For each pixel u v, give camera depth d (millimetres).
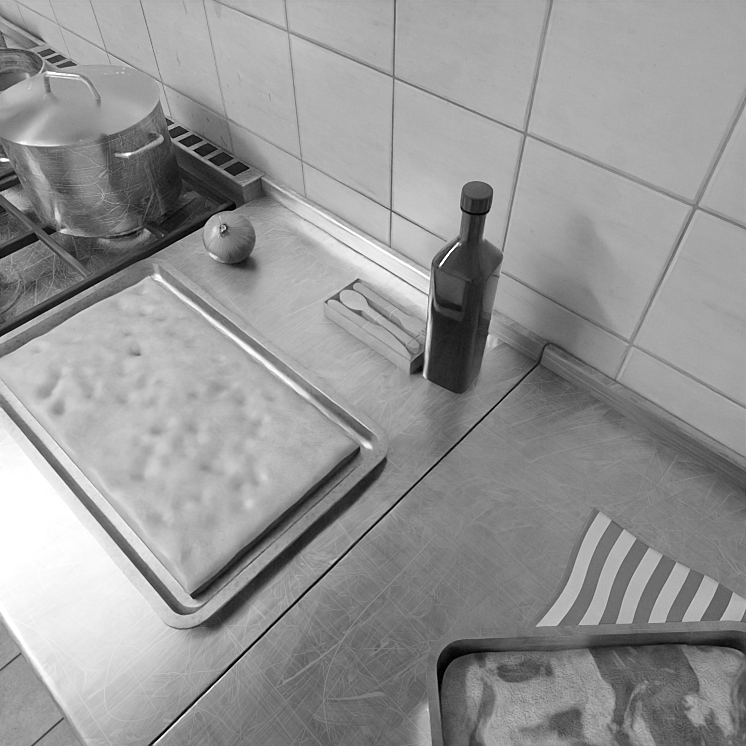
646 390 786
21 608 654
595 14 569
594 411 819
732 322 649
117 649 628
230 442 757
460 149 773
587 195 684
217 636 636
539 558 690
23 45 1537
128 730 582
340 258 1018
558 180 699
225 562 670
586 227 709
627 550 694
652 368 759
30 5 1415
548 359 852
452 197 830
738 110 532
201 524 687
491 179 765
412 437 793
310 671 615
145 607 655
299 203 1066
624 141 619
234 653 626
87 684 607
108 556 691
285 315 933
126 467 739
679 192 610
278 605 656
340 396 807
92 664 619
